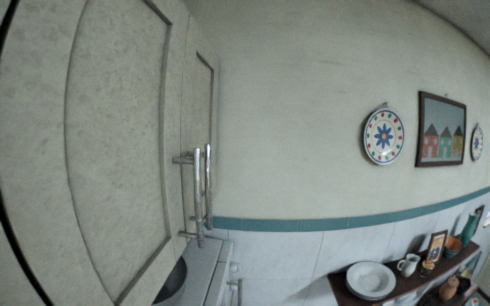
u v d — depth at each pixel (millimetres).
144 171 202
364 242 596
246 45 567
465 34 444
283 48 560
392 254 594
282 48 560
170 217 251
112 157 146
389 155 555
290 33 553
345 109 565
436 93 521
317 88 565
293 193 602
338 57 549
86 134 113
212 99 492
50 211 67
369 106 557
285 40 556
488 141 491
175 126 271
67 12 64
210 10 561
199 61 380
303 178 595
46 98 67
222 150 604
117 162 153
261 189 608
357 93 556
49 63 63
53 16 54
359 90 554
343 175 585
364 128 565
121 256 141
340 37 540
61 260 65
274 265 628
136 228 176
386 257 597
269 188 606
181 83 281
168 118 246
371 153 556
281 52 562
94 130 122
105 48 120
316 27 544
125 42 145
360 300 432
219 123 596
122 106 157
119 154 156
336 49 547
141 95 189
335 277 588
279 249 619
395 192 576
